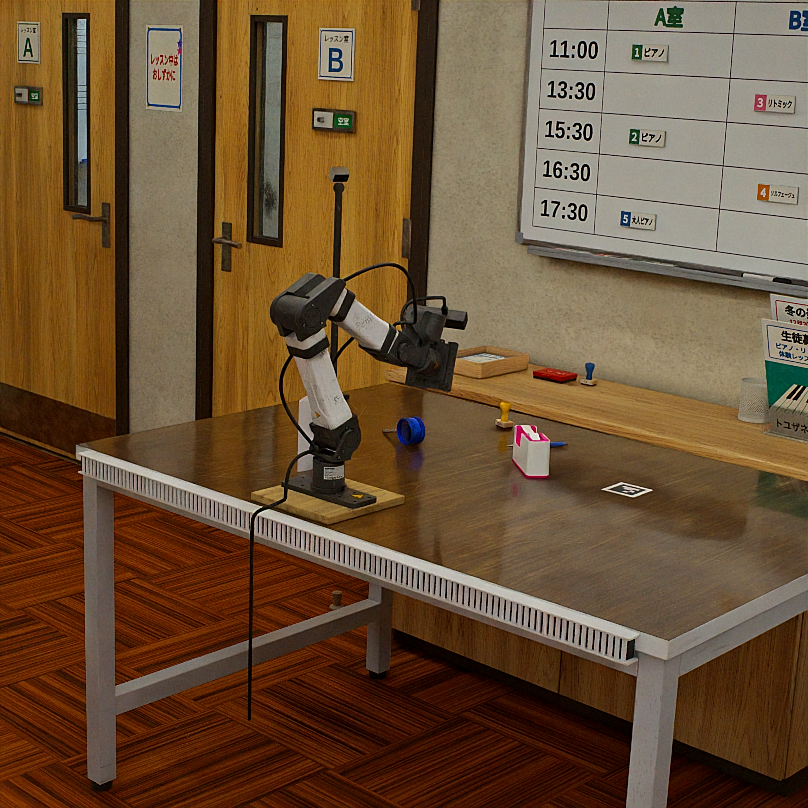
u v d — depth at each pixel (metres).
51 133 5.819
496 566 2.558
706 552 2.673
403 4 4.451
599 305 4.101
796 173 3.620
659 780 2.338
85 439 5.943
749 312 3.779
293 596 4.642
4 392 6.322
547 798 3.435
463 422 3.546
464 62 4.314
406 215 4.563
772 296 3.473
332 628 3.865
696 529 2.803
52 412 6.084
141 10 5.317
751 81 3.669
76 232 5.792
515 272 4.291
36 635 4.253
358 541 2.668
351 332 2.827
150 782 3.433
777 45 3.606
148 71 5.334
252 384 5.180
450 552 2.620
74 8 5.603
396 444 3.324
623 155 3.963
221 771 3.501
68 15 5.630
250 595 2.799
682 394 3.953
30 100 5.883
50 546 5.005
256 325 5.122
